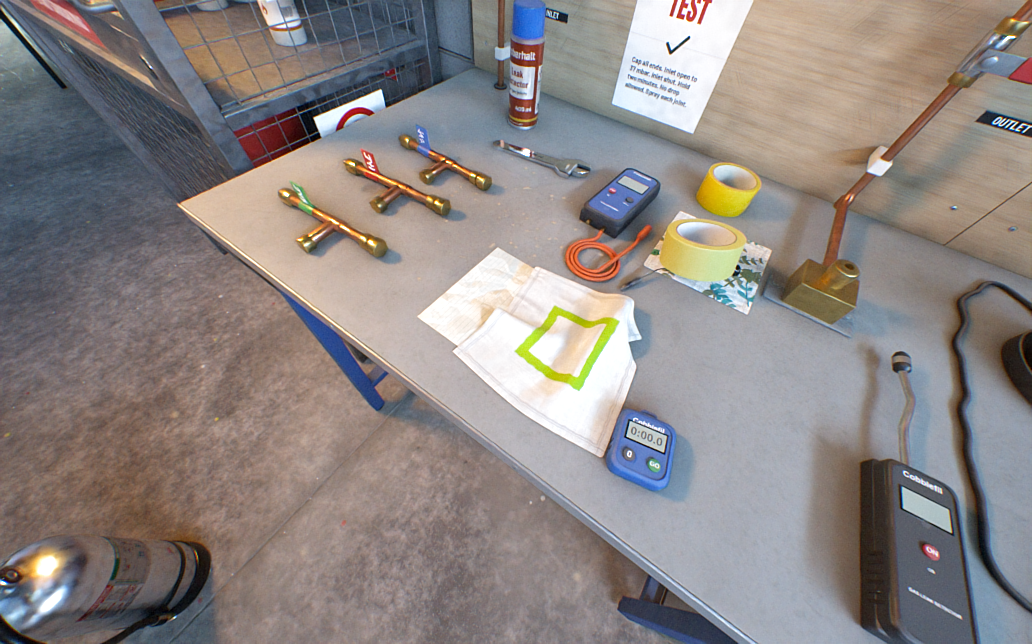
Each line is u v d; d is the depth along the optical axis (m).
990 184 0.537
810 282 0.479
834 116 0.587
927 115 0.494
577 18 0.710
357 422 1.264
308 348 1.420
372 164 0.584
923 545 0.314
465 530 1.096
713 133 0.704
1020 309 0.538
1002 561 0.341
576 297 0.493
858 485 0.373
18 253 1.600
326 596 0.985
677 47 0.647
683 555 0.327
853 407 0.425
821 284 0.478
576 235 0.570
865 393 0.437
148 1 0.518
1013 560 0.342
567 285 0.505
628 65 0.711
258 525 1.070
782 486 0.368
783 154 0.661
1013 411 0.436
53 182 1.885
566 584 1.035
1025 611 0.319
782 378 0.442
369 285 0.485
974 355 0.482
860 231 0.623
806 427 0.407
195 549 0.980
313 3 1.027
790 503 0.359
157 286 1.545
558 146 0.721
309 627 0.947
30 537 1.019
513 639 0.959
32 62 2.617
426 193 0.607
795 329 0.488
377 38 0.907
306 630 0.943
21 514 1.048
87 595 0.701
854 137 0.590
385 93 1.170
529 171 0.664
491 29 0.827
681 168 0.703
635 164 0.701
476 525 1.106
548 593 1.020
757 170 0.702
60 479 1.106
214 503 1.095
